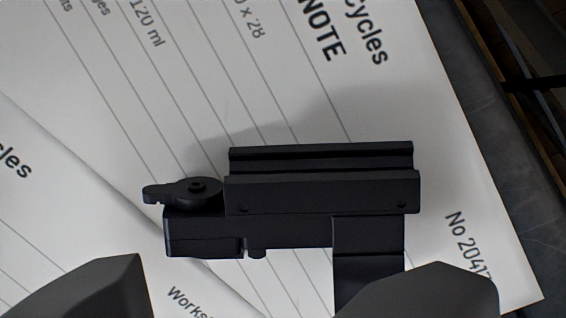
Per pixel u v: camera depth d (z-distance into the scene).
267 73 0.350
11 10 0.337
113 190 0.370
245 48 0.346
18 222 0.376
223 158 0.365
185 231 0.346
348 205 0.339
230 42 0.345
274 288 0.393
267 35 0.344
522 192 0.375
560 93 0.788
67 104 0.354
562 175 1.400
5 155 0.362
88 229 0.377
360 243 0.344
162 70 0.348
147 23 0.340
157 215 0.376
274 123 0.359
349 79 0.352
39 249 0.381
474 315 0.224
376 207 0.339
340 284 0.346
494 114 0.360
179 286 0.391
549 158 1.386
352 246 0.345
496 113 0.360
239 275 0.390
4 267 0.385
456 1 1.170
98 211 0.374
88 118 0.356
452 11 0.345
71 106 0.354
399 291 0.231
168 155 0.364
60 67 0.347
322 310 0.399
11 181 0.367
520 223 0.382
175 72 0.349
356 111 0.358
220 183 0.356
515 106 1.235
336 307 0.349
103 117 0.356
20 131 0.358
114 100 0.353
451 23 0.345
